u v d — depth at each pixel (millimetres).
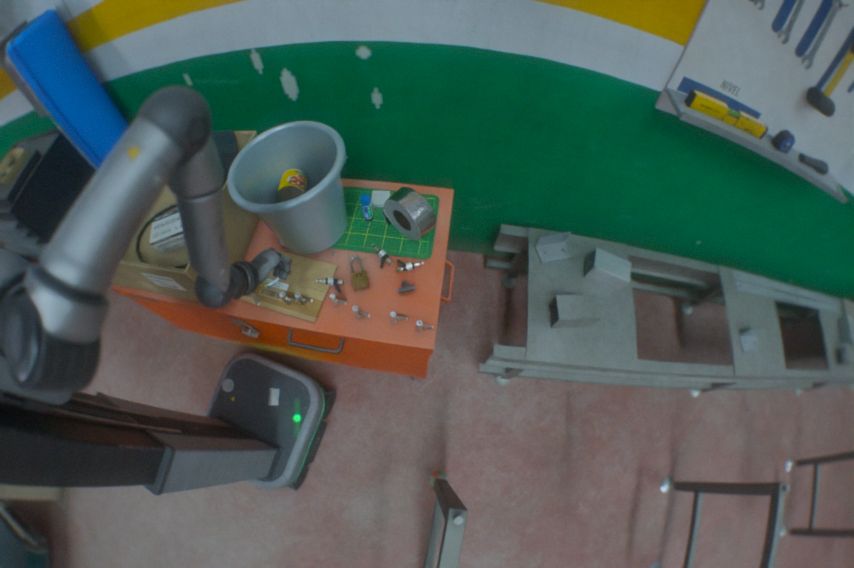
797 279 1150
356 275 895
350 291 898
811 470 966
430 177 1199
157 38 711
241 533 1114
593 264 1125
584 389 1338
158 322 1510
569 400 1323
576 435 1260
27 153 836
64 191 1059
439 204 1006
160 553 1035
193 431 735
